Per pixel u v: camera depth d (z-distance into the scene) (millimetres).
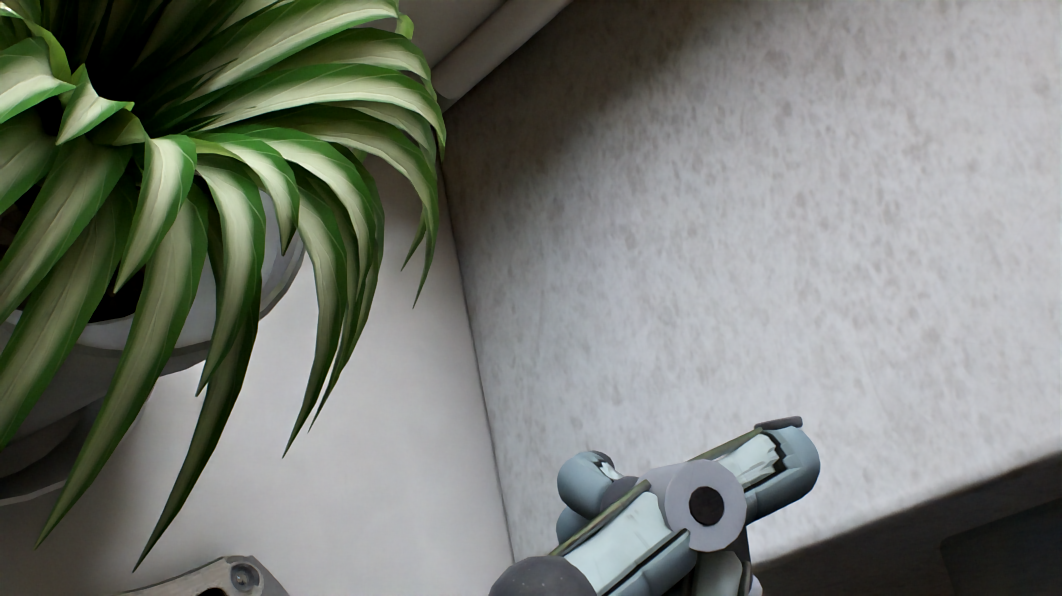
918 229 362
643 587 211
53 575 336
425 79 285
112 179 221
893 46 379
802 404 381
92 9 266
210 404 253
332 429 426
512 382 484
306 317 441
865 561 407
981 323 343
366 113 275
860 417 366
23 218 275
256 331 249
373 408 444
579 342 459
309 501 406
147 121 282
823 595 454
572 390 458
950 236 354
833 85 394
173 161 221
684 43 446
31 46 212
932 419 349
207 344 269
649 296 437
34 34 228
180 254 224
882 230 371
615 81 469
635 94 460
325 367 258
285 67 276
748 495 221
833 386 374
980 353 341
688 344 420
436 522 440
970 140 355
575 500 267
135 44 279
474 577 441
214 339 232
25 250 214
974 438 338
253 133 261
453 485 454
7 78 205
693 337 419
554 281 476
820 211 389
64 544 342
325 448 420
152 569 357
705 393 411
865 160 380
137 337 221
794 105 404
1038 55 344
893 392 359
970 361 343
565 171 482
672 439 418
